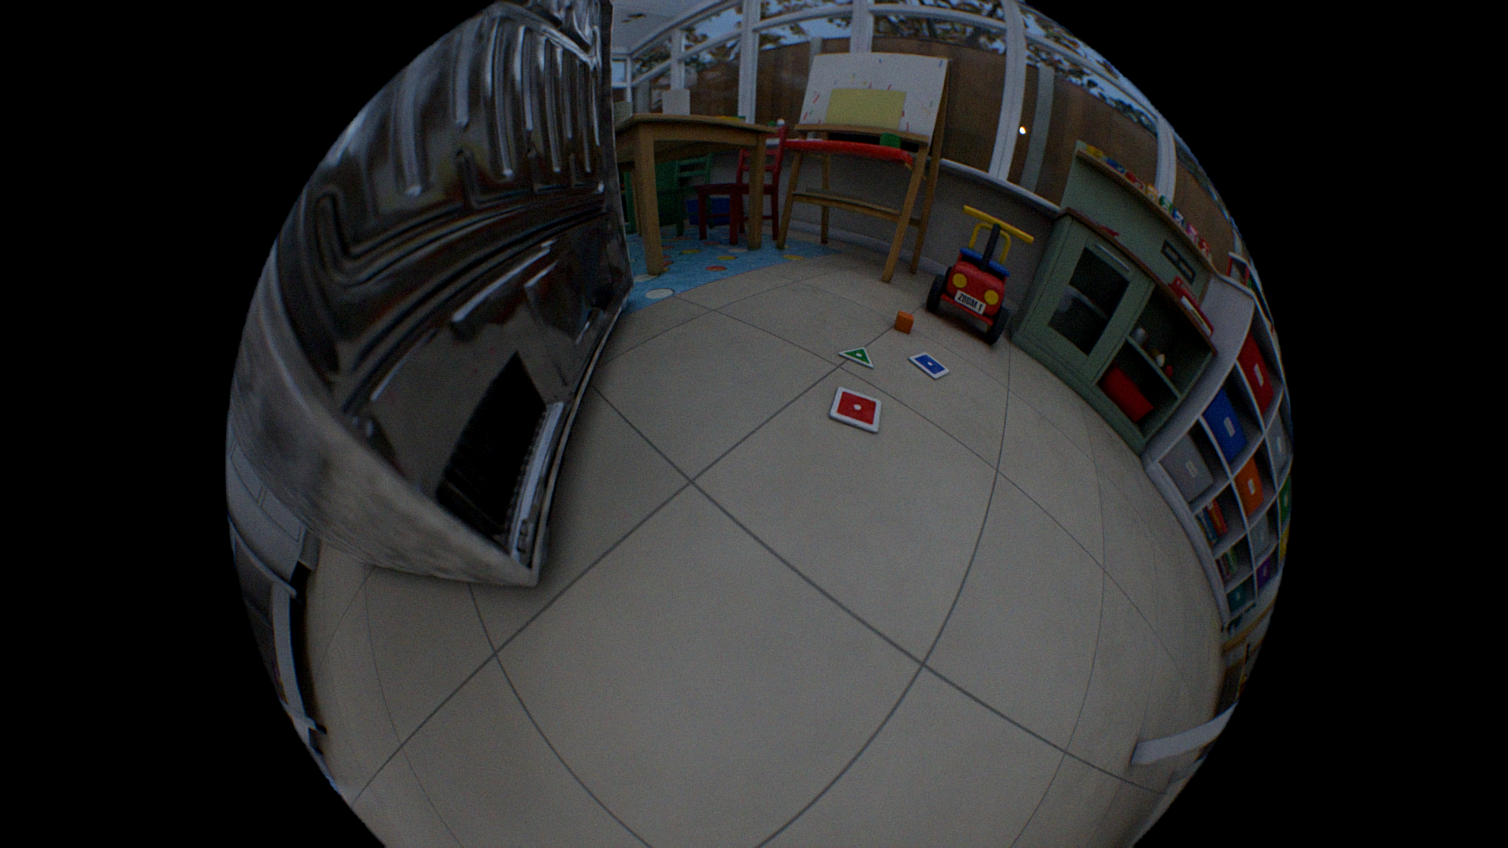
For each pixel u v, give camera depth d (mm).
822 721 192
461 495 144
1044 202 415
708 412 409
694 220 1564
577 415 392
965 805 104
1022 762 117
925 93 286
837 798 139
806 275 813
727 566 284
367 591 153
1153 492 353
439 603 201
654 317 596
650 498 325
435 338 108
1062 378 624
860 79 348
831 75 376
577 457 355
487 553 154
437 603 200
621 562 277
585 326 357
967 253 582
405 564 154
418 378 99
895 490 344
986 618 241
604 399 424
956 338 640
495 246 143
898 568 284
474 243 115
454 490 138
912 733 175
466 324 133
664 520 310
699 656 228
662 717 188
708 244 1096
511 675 181
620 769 147
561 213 238
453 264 101
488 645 193
